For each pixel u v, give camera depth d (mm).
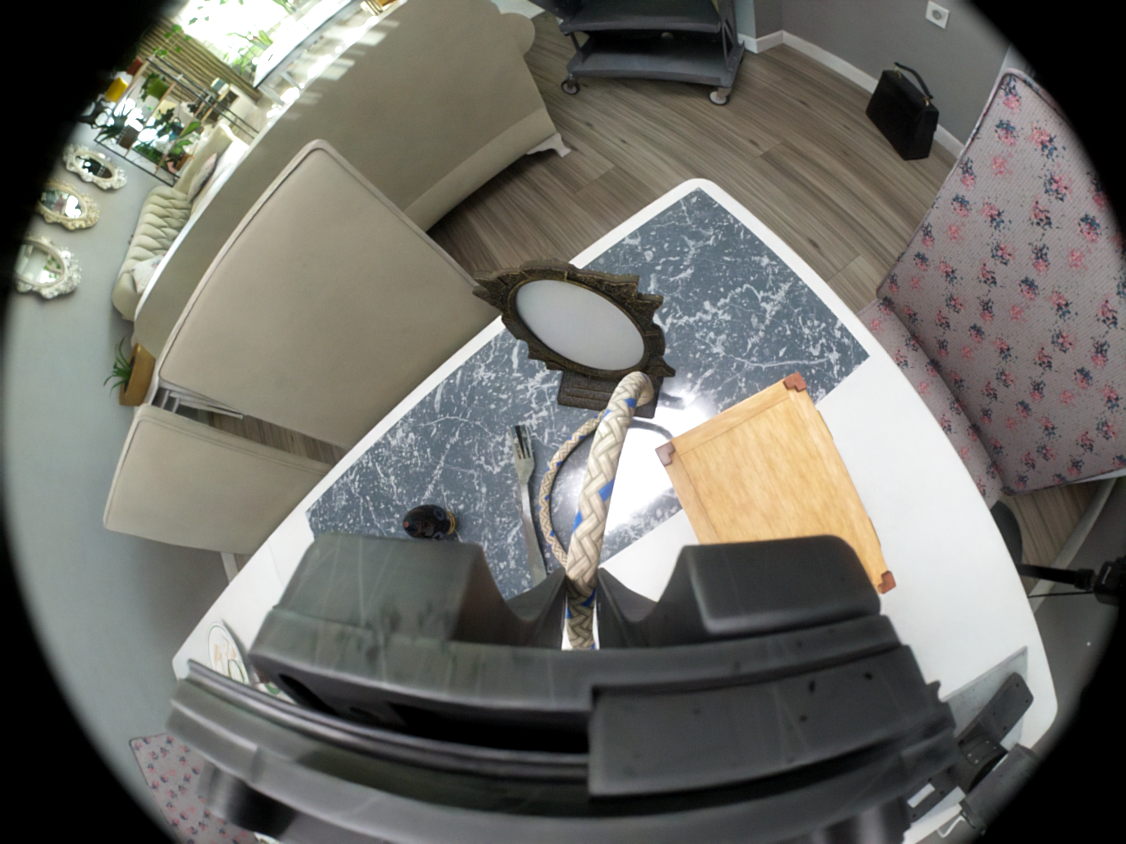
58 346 993
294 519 545
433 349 807
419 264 641
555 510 421
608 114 1461
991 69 500
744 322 397
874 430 338
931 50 672
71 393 1044
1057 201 183
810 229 1123
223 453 657
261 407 650
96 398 1218
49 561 639
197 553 1504
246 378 587
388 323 693
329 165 430
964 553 280
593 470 135
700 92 1352
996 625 245
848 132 1124
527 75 1066
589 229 1364
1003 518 747
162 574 1233
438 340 797
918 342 576
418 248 617
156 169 2052
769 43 1272
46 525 688
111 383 1355
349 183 468
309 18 1229
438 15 713
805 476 271
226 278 444
